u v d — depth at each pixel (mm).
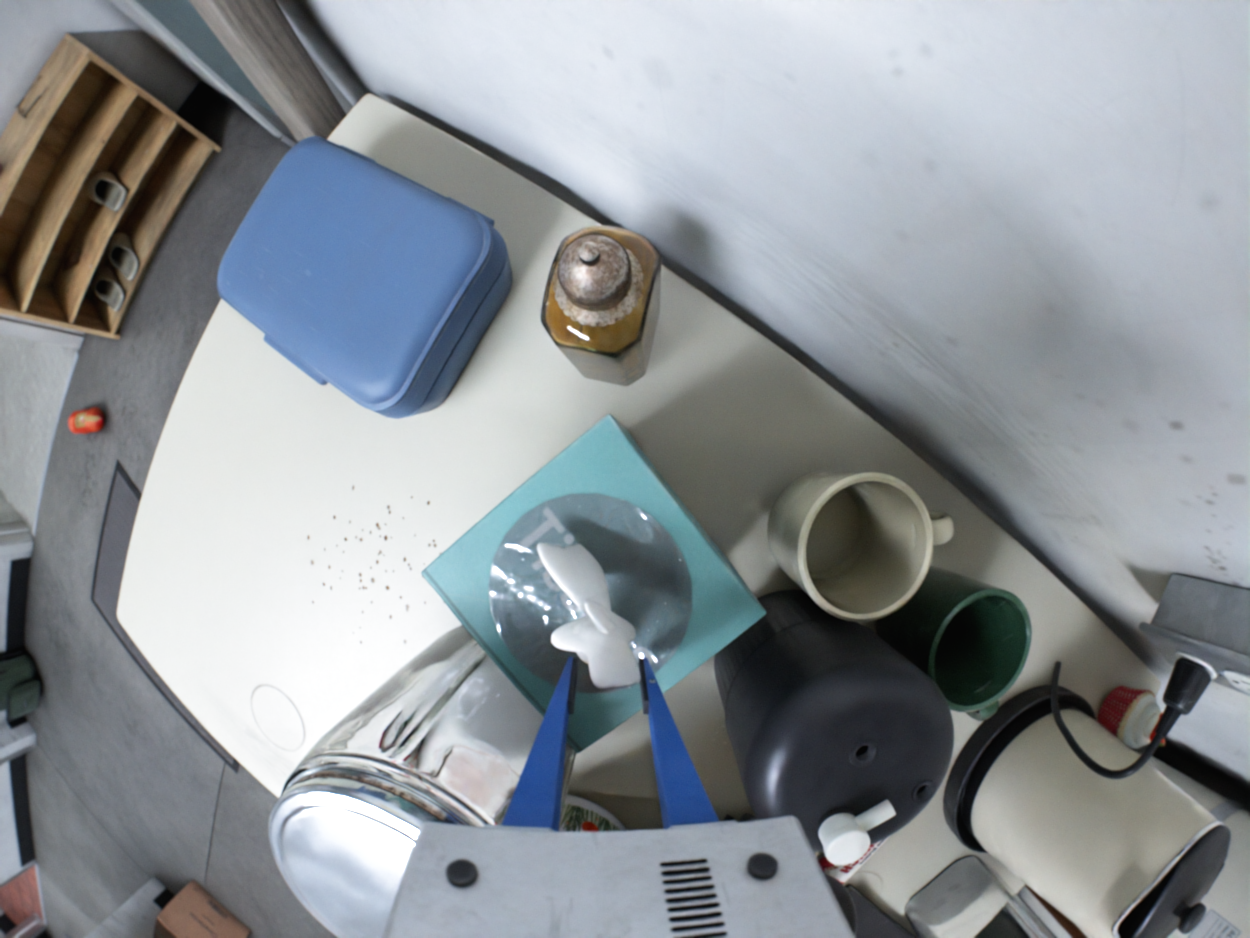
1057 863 230
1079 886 204
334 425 307
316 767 133
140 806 860
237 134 908
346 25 219
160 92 672
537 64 193
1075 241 117
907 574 269
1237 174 59
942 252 167
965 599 261
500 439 322
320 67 319
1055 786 273
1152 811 201
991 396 234
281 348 251
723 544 339
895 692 194
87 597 852
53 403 814
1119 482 207
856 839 172
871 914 349
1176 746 761
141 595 280
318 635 307
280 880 947
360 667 311
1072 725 314
